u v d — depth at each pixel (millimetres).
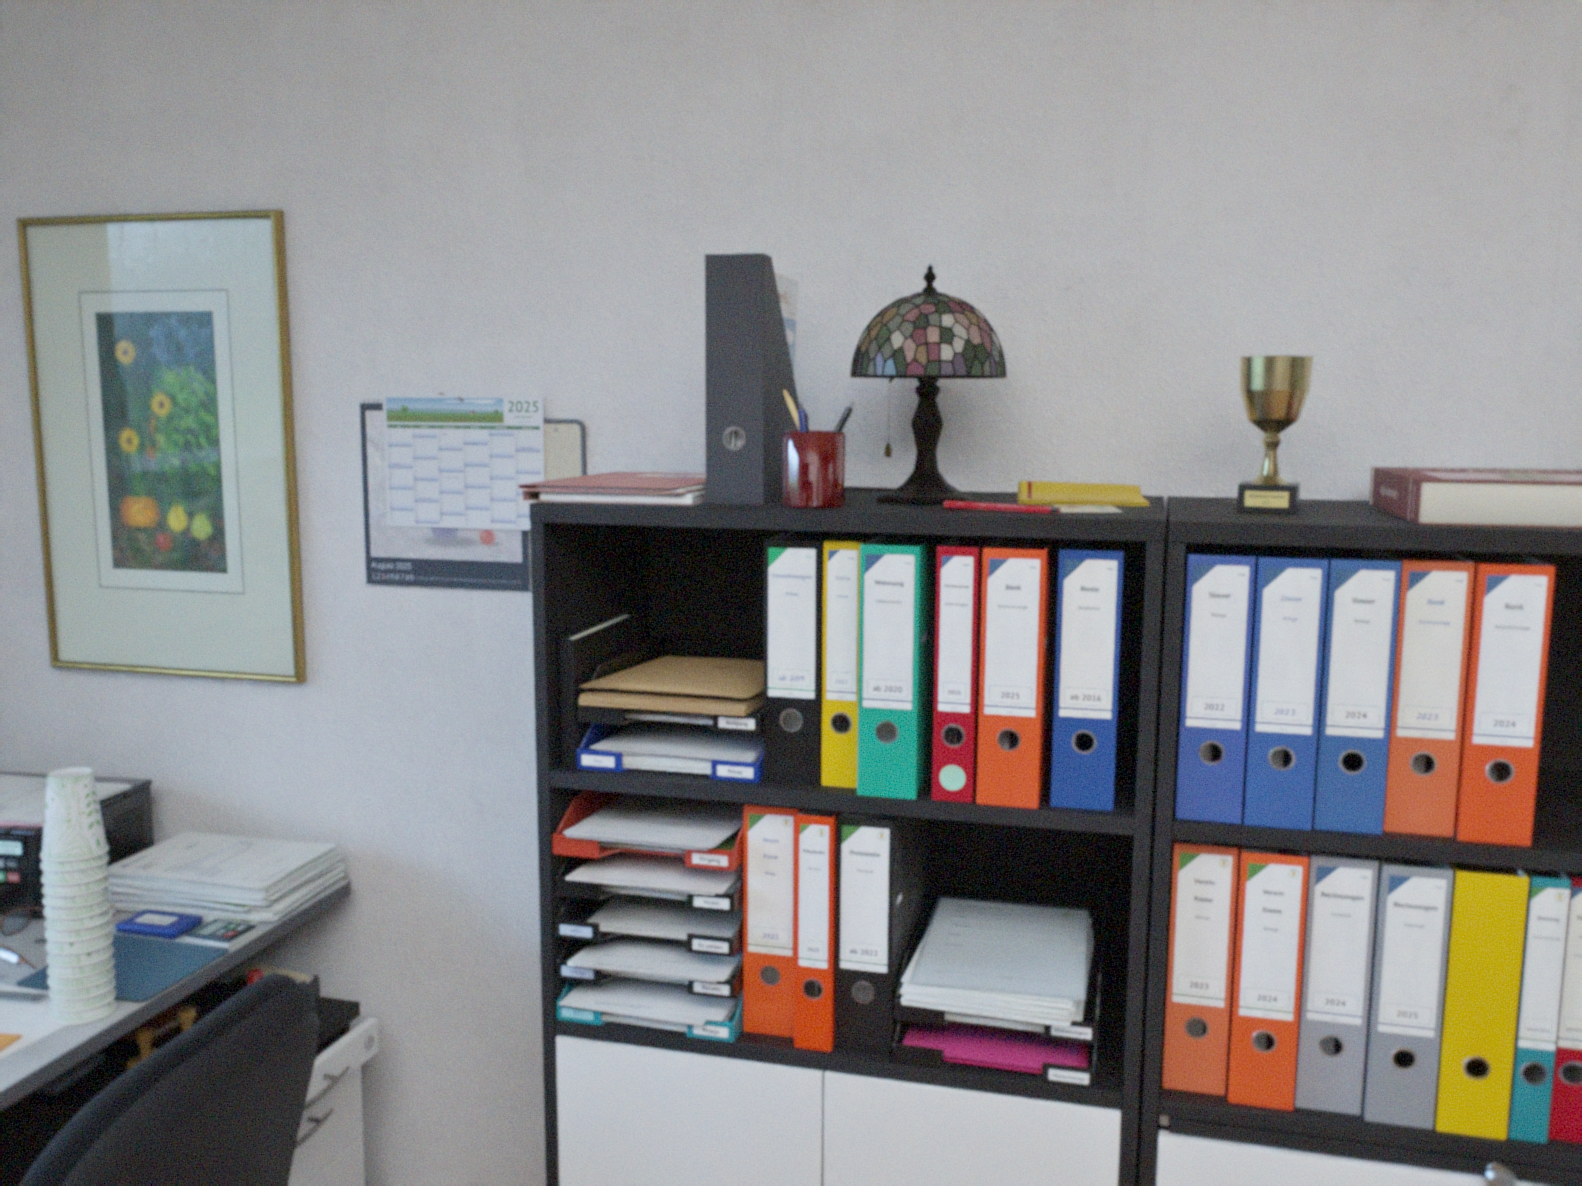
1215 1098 1688
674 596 2166
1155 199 1916
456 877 2361
